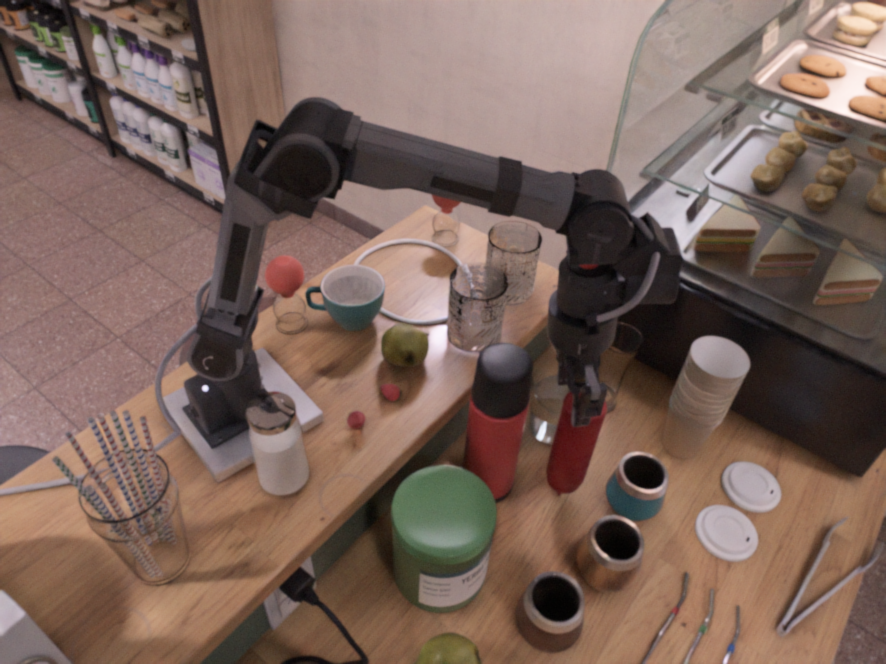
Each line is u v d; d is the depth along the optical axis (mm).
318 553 861
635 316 1141
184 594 721
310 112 612
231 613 710
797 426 1054
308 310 1049
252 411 738
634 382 1178
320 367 966
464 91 2199
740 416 1134
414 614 869
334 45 2454
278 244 2873
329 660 823
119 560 744
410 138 622
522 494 1006
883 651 1753
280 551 763
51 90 3447
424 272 1129
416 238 1195
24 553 744
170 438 832
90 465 643
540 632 793
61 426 2146
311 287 996
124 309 2545
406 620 863
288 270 937
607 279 686
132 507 706
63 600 709
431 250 1172
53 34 3110
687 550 952
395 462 864
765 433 1110
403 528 792
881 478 1055
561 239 2276
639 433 1098
